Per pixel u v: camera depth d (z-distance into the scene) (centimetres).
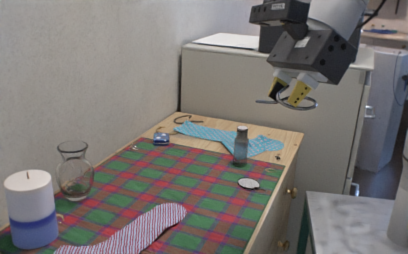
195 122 128.2
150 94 120.7
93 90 94.0
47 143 82.5
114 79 101.3
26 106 75.3
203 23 149.8
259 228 76.0
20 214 64.4
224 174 95.6
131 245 68.4
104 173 93.4
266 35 121.3
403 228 93.6
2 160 72.2
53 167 85.6
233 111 132.6
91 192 85.2
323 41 51.9
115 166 97.0
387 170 286.5
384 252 92.9
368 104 273.4
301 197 134.1
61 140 86.5
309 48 54.1
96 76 94.1
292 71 58.7
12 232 66.9
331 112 120.9
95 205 80.6
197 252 68.4
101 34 93.0
